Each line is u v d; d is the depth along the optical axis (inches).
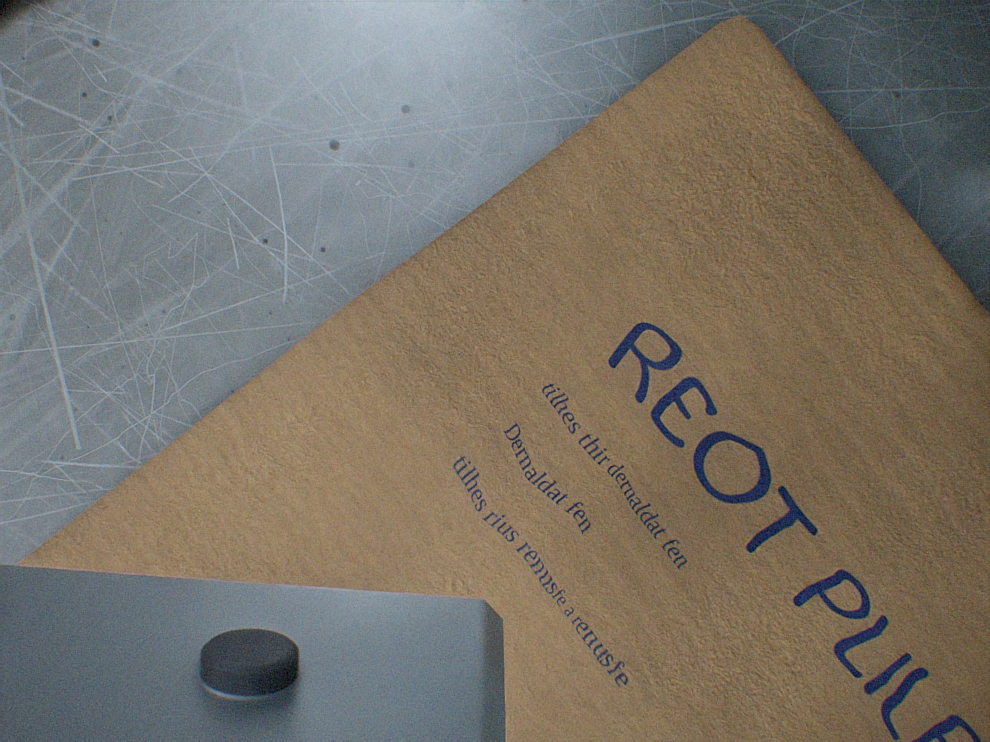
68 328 9.81
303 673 2.95
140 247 9.85
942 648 9.44
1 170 9.90
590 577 9.37
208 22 9.97
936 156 9.86
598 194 9.69
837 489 9.53
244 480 9.54
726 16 9.94
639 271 9.65
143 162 9.89
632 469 9.51
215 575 9.51
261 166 9.89
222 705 2.77
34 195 9.88
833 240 9.65
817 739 9.36
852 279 9.63
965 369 9.58
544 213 9.68
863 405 9.57
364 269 9.83
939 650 9.44
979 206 9.83
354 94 9.92
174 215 9.86
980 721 9.40
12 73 9.95
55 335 9.81
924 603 9.46
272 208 9.86
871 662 9.43
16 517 9.72
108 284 9.83
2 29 9.97
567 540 9.40
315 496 9.51
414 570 9.44
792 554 9.49
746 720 9.34
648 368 9.59
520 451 9.46
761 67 9.75
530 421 9.50
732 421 9.56
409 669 3.02
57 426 9.76
